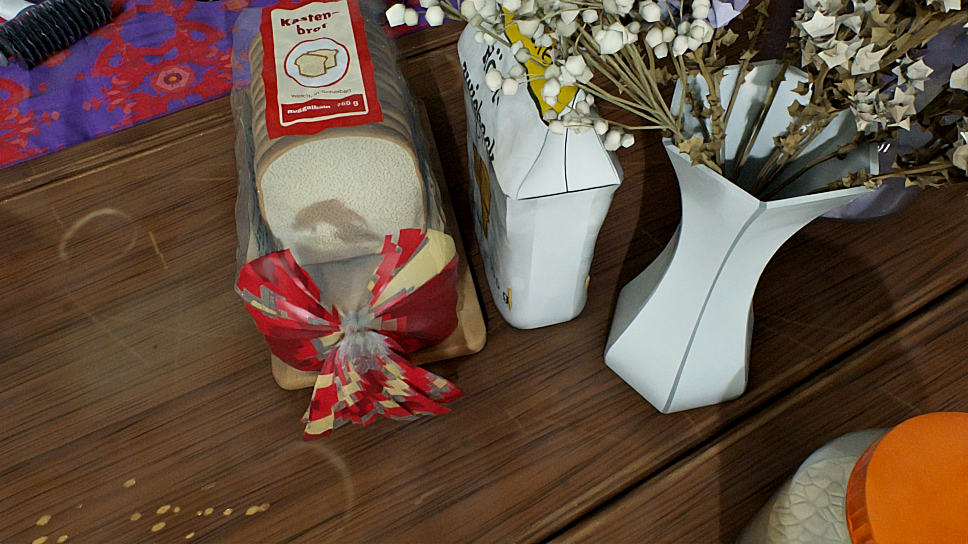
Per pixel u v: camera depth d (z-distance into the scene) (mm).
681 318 404
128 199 562
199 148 598
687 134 340
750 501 414
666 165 585
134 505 414
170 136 608
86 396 457
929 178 252
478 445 436
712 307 389
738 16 235
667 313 411
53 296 505
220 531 404
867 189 294
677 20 229
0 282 512
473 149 472
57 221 548
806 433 440
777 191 356
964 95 241
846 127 332
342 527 406
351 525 406
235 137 606
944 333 485
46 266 521
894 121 226
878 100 225
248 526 406
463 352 469
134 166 585
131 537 403
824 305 499
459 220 548
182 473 425
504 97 374
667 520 408
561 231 403
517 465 428
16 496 417
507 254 427
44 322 491
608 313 495
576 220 397
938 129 249
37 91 641
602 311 496
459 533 404
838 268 519
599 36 164
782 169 355
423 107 609
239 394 457
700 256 368
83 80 651
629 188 569
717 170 303
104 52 677
